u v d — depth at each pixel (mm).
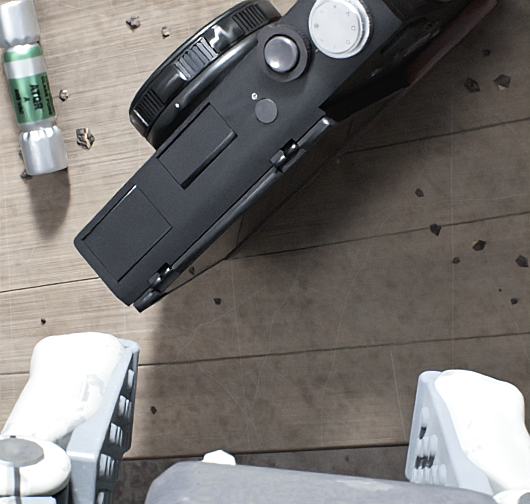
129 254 385
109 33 446
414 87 407
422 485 91
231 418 467
